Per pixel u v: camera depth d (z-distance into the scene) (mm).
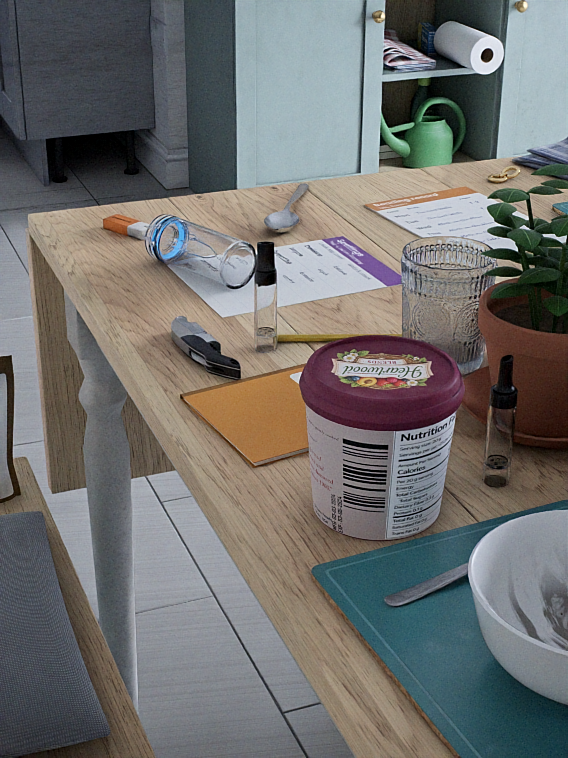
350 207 1534
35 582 1264
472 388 1082
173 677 1915
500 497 958
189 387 1113
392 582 852
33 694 1120
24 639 1178
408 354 918
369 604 830
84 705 1123
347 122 3569
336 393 859
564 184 1022
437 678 766
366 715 746
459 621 815
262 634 2007
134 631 1718
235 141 3469
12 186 3942
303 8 3380
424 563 871
